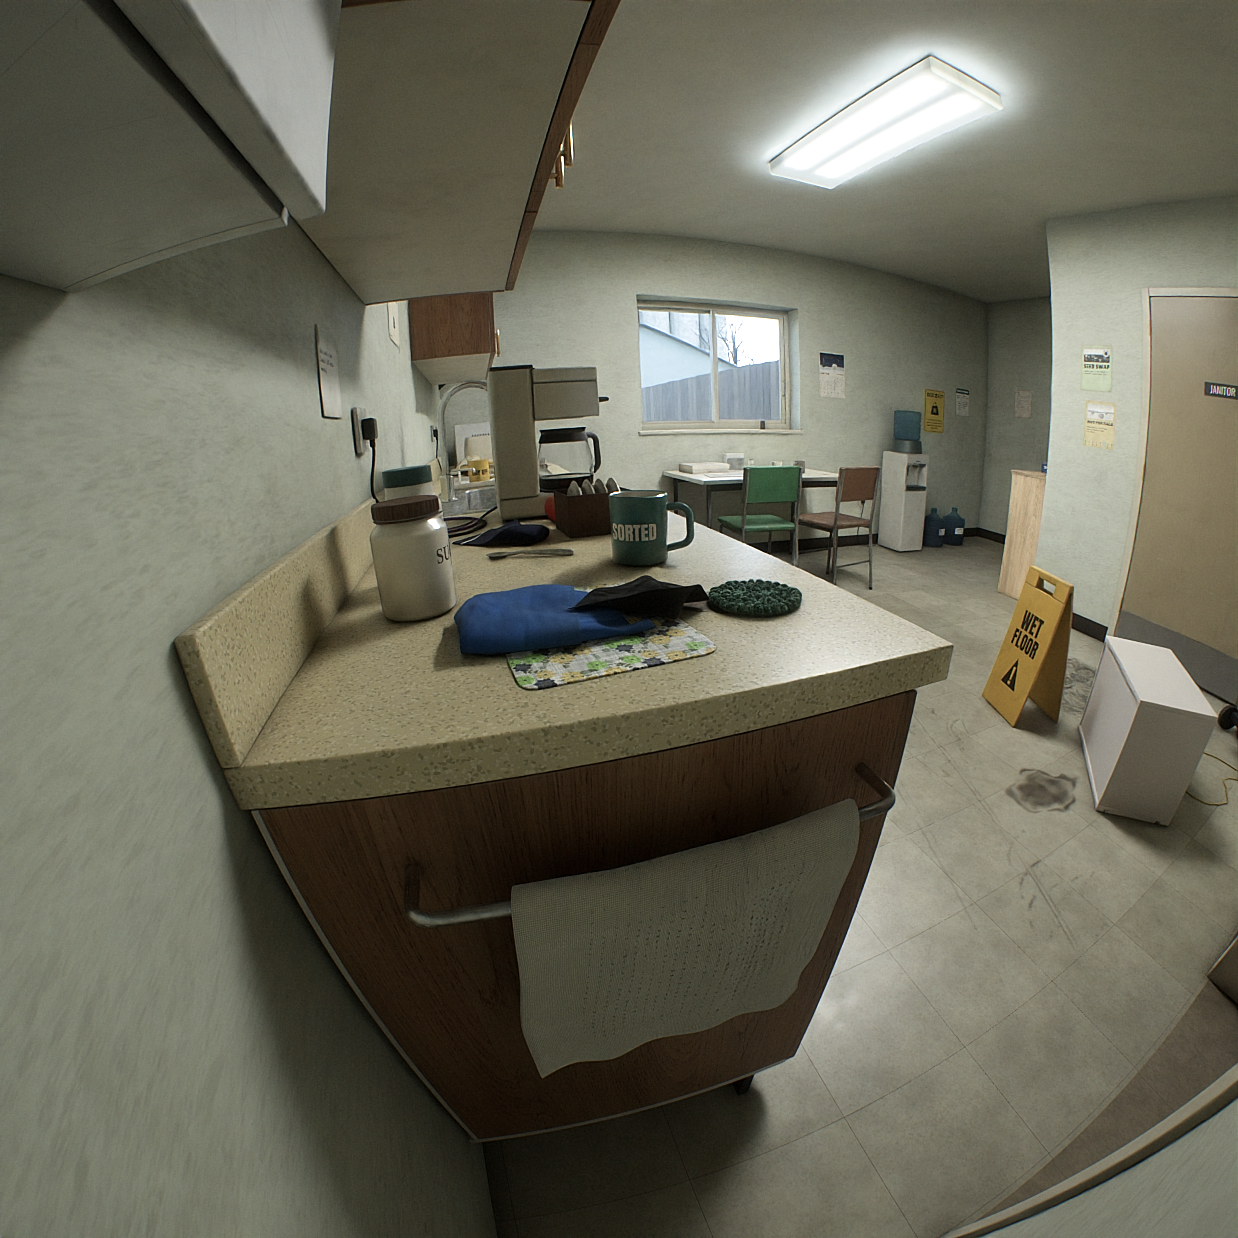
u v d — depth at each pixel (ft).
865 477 10.292
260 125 0.321
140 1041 0.455
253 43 0.236
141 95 0.193
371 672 1.462
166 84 0.201
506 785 1.192
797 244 11.104
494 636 1.529
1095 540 7.826
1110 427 6.958
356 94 0.862
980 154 5.152
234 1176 0.471
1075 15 1.705
